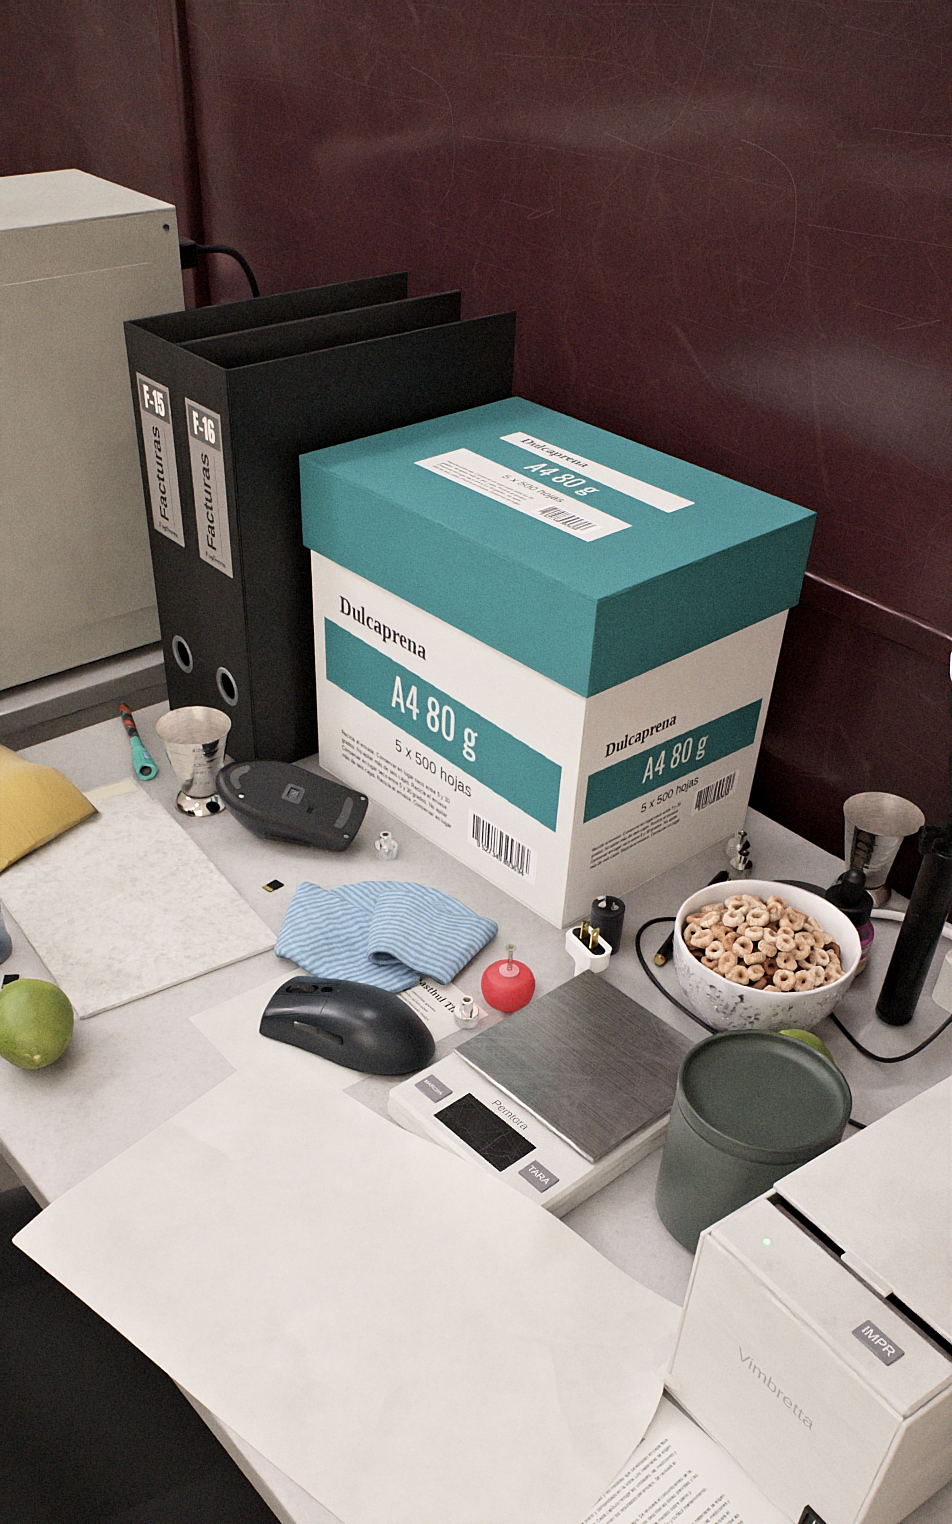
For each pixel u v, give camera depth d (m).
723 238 1.050
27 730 1.334
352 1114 0.913
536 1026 0.939
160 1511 0.992
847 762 1.165
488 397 1.163
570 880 1.041
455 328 1.103
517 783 1.031
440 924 1.039
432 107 1.227
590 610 0.888
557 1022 0.943
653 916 1.087
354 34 1.265
